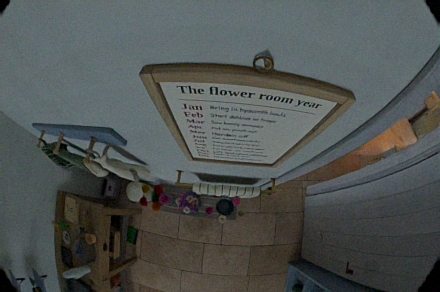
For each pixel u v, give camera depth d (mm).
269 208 1831
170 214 1804
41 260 408
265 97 206
